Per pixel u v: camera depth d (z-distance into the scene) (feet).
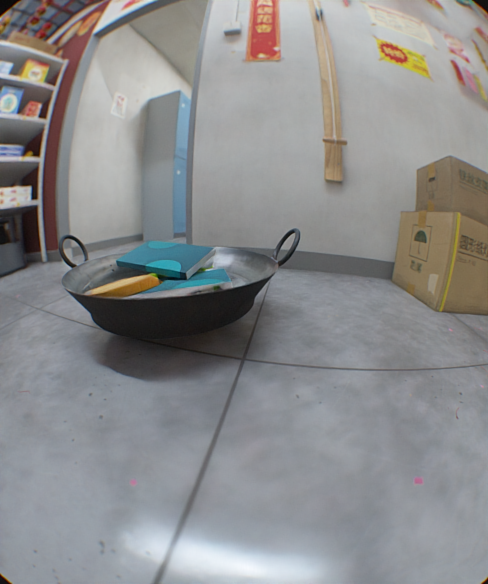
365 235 2.463
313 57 1.605
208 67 1.921
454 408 0.515
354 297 1.820
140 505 0.306
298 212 2.557
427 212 1.566
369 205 2.314
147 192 6.507
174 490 0.373
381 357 0.943
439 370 0.765
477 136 1.270
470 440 0.342
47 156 2.867
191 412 0.653
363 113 1.846
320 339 1.139
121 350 0.956
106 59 2.492
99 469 0.369
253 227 2.741
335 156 2.139
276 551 0.223
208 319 0.867
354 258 2.588
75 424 0.488
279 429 0.597
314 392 0.756
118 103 3.957
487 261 1.184
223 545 0.240
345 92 1.772
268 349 1.050
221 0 1.100
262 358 0.977
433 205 1.614
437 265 1.475
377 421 0.577
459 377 0.674
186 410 0.659
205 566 0.179
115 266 1.441
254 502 0.360
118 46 2.472
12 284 2.004
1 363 0.599
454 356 0.845
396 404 0.633
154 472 0.414
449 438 0.400
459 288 1.364
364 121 1.893
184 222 7.473
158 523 0.271
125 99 4.131
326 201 2.431
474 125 1.201
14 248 2.774
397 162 1.993
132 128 5.039
